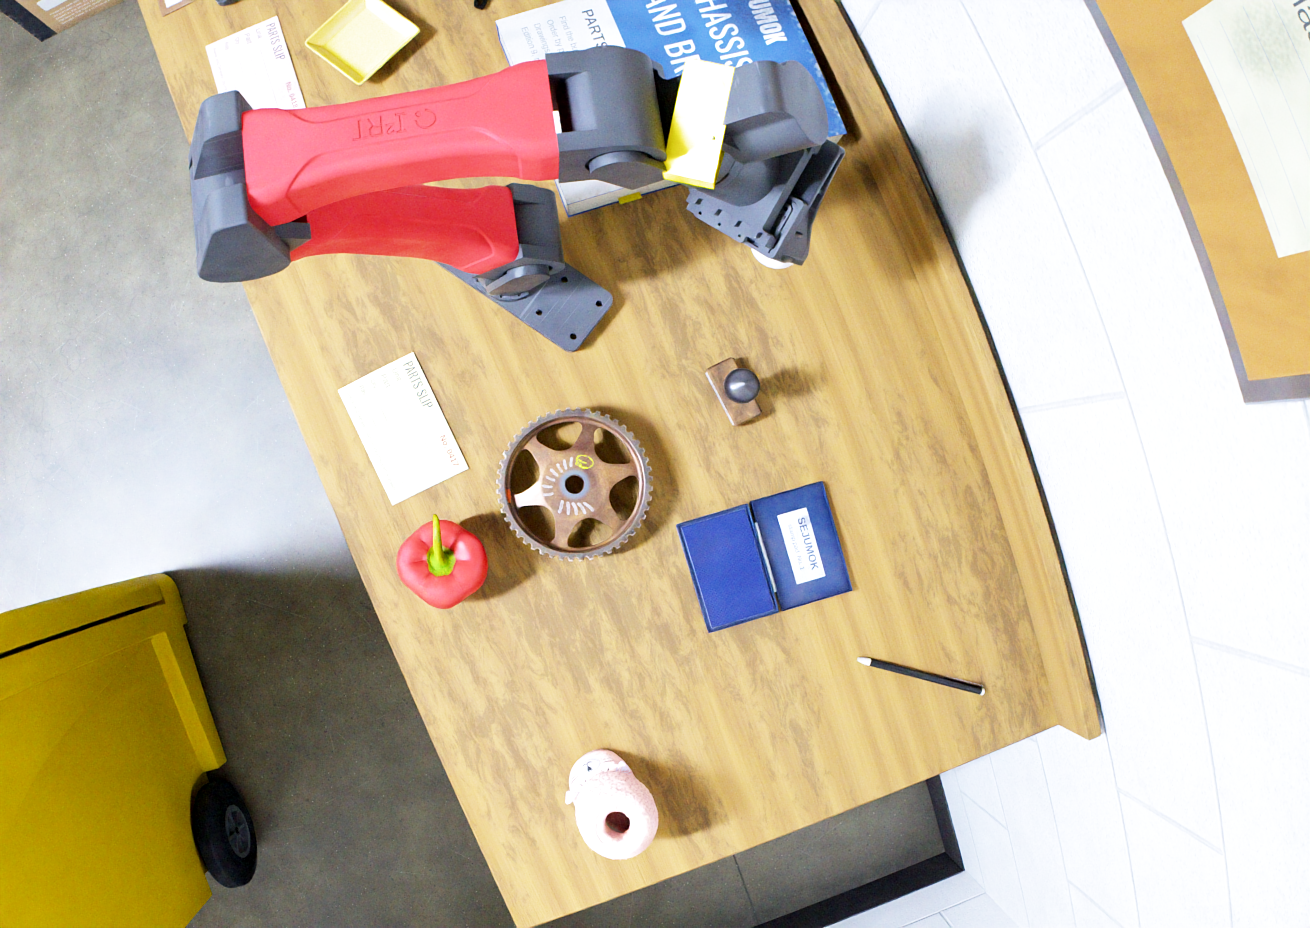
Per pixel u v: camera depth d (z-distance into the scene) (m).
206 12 0.765
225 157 0.489
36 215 1.492
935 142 0.710
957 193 0.723
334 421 0.881
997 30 0.526
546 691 0.945
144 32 1.399
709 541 0.894
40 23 1.326
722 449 0.884
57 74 1.414
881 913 1.680
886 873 1.799
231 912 1.837
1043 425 0.777
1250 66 0.313
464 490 0.897
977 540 0.900
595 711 0.949
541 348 0.862
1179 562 0.641
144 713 1.509
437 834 1.788
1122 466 0.671
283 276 0.844
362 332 0.859
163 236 1.512
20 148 1.453
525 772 0.965
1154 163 0.454
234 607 1.686
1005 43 0.527
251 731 1.743
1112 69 0.438
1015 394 0.805
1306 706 0.532
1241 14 0.297
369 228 0.594
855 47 0.716
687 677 0.940
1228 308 0.436
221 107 0.450
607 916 1.826
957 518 0.895
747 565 0.899
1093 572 0.797
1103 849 0.995
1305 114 0.298
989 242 0.714
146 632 1.507
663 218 0.828
